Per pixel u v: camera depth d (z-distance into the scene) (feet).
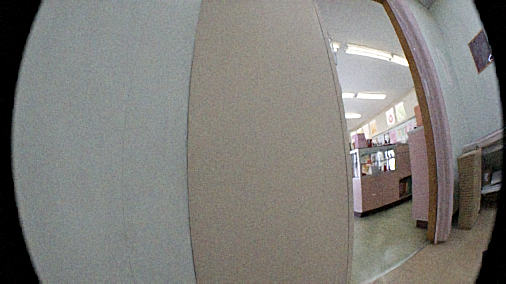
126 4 0.518
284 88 1.457
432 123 2.500
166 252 0.886
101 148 0.477
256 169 1.359
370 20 6.235
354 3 5.552
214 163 1.377
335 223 1.265
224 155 1.384
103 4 0.356
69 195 0.275
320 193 1.310
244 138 1.400
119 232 0.521
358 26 6.845
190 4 1.380
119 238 0.511
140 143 0.769
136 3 0.598
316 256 1.228
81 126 0.361
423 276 1.483
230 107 1.446
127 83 0.646
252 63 1.506
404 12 2.720
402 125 14.719
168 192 1.037
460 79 2.738
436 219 2.330
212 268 1.238
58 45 0.173
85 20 0.281
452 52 2.873
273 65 1.496
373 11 5.635
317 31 1.554
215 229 1.293
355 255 3.805
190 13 1.409
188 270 1.135
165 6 0.921
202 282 1.216
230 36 1.568
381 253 3.315
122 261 0.488
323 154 1.358
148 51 0.807
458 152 2.529
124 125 0.638
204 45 1.564
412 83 11.130
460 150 2.527
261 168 1.359
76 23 0.235
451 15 1.984
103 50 0.440
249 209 1.312
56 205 0.199
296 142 1.381
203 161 1.382
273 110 1.429
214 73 1.505
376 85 12.564
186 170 1.370
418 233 3.178
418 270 1.763
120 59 0.569
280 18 1.590
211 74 1.504
